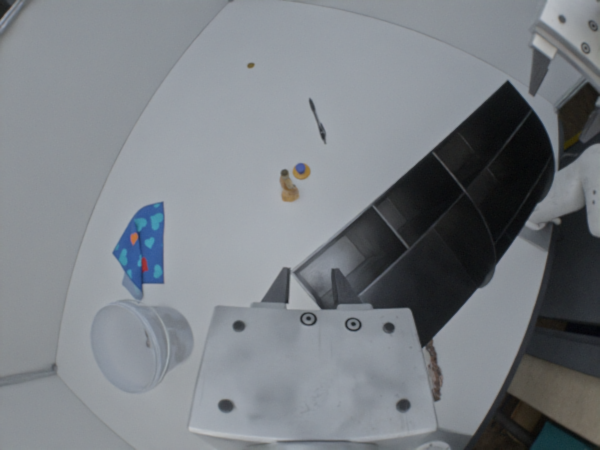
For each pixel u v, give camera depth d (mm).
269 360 109
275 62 714
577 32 74
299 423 87
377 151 636
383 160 630
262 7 774
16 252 450
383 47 689
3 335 411
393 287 253
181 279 636
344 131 653
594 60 76
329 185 634
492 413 491
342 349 114
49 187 516
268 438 82
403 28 698
